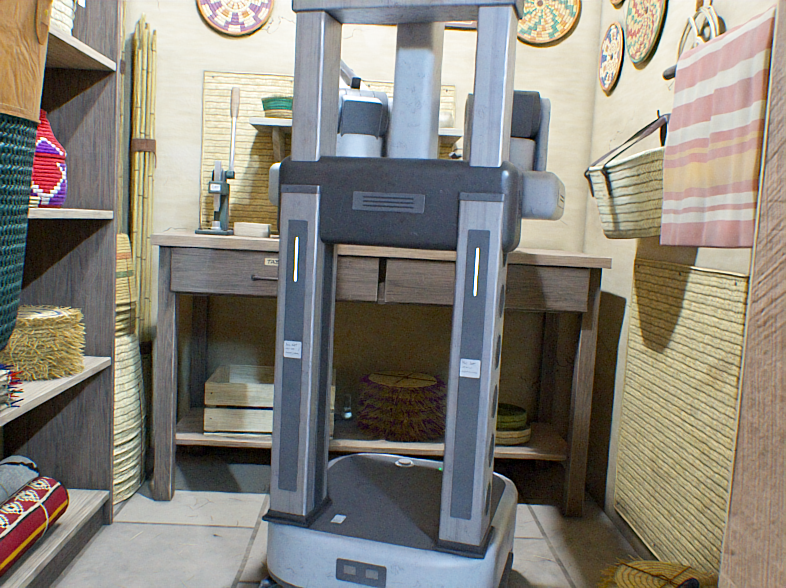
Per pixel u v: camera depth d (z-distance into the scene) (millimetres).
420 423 2353
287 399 1444
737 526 924
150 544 1912
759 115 1148
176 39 2553
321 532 1431
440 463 1880
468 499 1357
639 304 2076
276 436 1460
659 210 1751
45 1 790
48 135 1712
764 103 1145
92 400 1976
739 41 1229
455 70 2592
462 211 1320
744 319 1496
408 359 2691
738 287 1526
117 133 1915
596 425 2416
